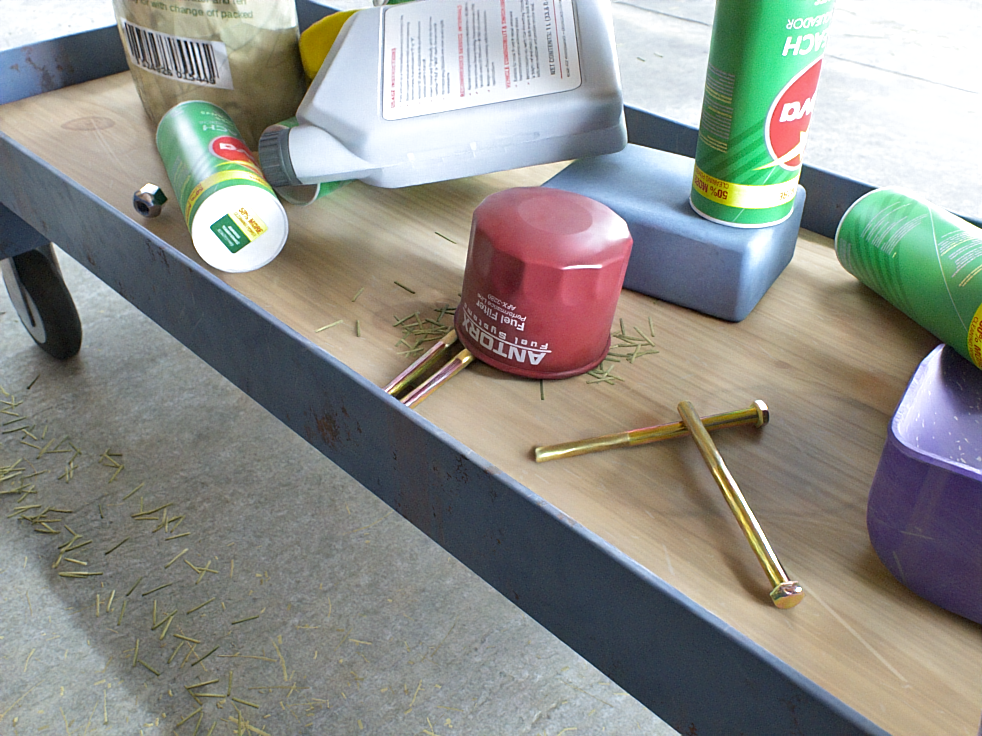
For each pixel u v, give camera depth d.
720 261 0.601
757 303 0.644
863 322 0.625
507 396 0.565
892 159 1.383
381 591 0.746
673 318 0.630
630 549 0.467
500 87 0.653
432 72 0.674
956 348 0.543
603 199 0.635
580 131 0.656
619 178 0.660
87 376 0.975
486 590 0.746
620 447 0.522
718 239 0.596
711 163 0.589
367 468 0.531
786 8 0.520
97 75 1.004
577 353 0.568
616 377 0.578
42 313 0.929
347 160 0.677
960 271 0.536
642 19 1.934
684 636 0.384
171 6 0.789
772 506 0.489
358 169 0.682
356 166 0.680
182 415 0.923
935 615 0.433
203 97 0.833
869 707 0.395
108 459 0.873
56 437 0.898
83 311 1.074
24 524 0.807
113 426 0.911
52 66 0.968
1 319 1.059
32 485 0.846
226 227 0.660
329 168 0.682
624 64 1.719
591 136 0.661
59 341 0.946
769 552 0.447
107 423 0.914
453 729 0.649
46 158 0.844
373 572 0.762
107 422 0.916
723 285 0.609
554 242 0.535
